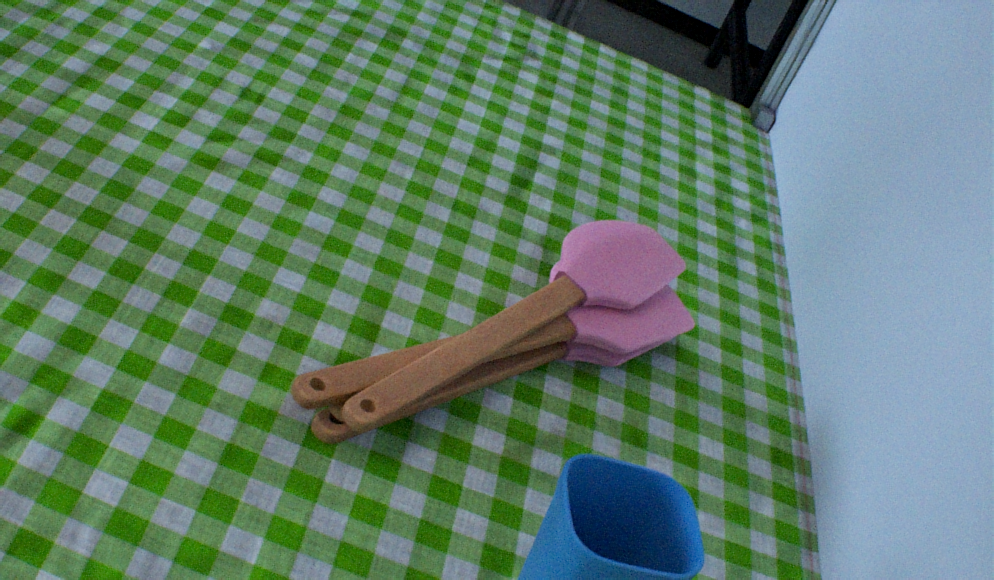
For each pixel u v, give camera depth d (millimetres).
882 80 914
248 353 650
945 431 609
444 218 832
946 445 602
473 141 935
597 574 488
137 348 618
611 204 940
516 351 695
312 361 665
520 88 1043
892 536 620
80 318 618
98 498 532
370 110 912
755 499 719
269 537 556
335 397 610
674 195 994
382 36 1022
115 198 709
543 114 1019
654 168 1020
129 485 545
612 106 1087
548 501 650
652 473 539
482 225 844
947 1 833
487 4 1168
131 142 761
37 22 832
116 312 633
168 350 627
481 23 1124
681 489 537
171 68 851
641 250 778
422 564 580
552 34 1169
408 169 865
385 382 617
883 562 617
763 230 1009
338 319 703
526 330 687
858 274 817
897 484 639
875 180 852
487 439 671
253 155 803
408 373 628
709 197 1017
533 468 666
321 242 756
